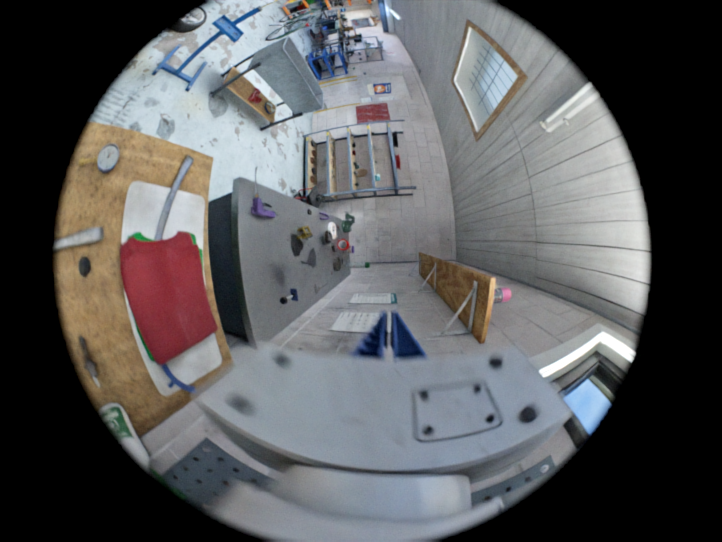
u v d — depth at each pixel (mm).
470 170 1722
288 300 760
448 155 2327
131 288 137
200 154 295
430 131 2461
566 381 140
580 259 385
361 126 2716
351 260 3014
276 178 1973
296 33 1364
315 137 2920
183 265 269
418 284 1401
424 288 1243
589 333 166
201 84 555
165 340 188
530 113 460
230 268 541
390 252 2864
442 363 54
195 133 752
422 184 2631
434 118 2397
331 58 2304
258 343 527
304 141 2650
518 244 1037
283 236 742
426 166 2576
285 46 611
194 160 281
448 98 1585
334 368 58
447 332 573
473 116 1233
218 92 772
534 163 651
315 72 2402
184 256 273
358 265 1911
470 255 2062
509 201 1090
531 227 847
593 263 281
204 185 333
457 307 705
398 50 2179
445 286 903
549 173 537
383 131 2648
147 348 148
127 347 104
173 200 241
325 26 1933
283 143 2028
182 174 250
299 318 830
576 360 156
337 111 2765
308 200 2122
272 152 1820
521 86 369
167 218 232
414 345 97
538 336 357
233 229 484
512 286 963
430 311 813
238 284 500
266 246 624
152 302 181
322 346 574
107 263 91
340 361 63
